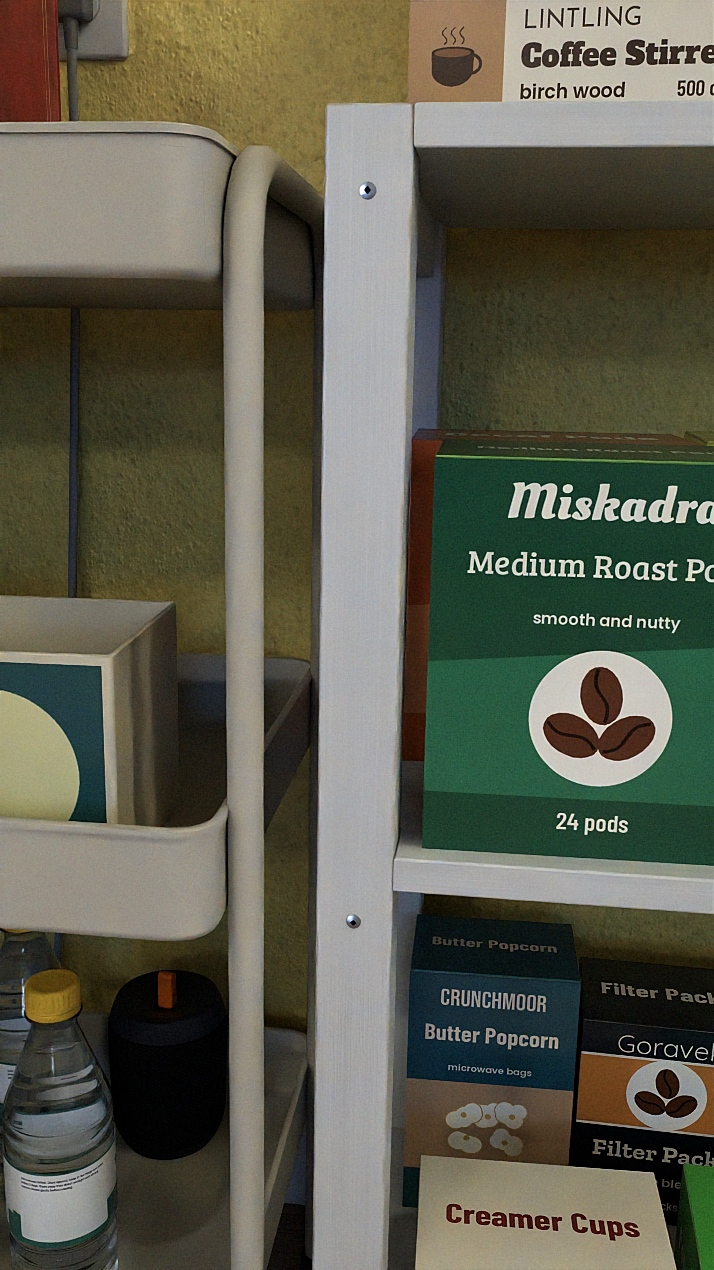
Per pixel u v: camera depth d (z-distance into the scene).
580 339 0.803
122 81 0.801
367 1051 0.590
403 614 0.553
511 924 0.833
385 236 0.498
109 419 0.857
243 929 0.566
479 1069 0.781
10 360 0.856
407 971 0.866
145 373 0.846
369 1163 0.605
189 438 0.853
